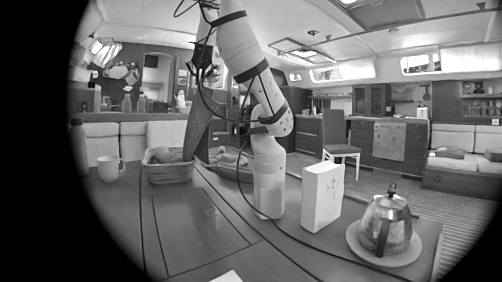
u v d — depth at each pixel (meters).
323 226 0.416
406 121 2.338
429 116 2.602
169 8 1.466
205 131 0.677
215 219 0.417
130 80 1.995
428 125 1.970
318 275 0.257
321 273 0.262
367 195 1.911
